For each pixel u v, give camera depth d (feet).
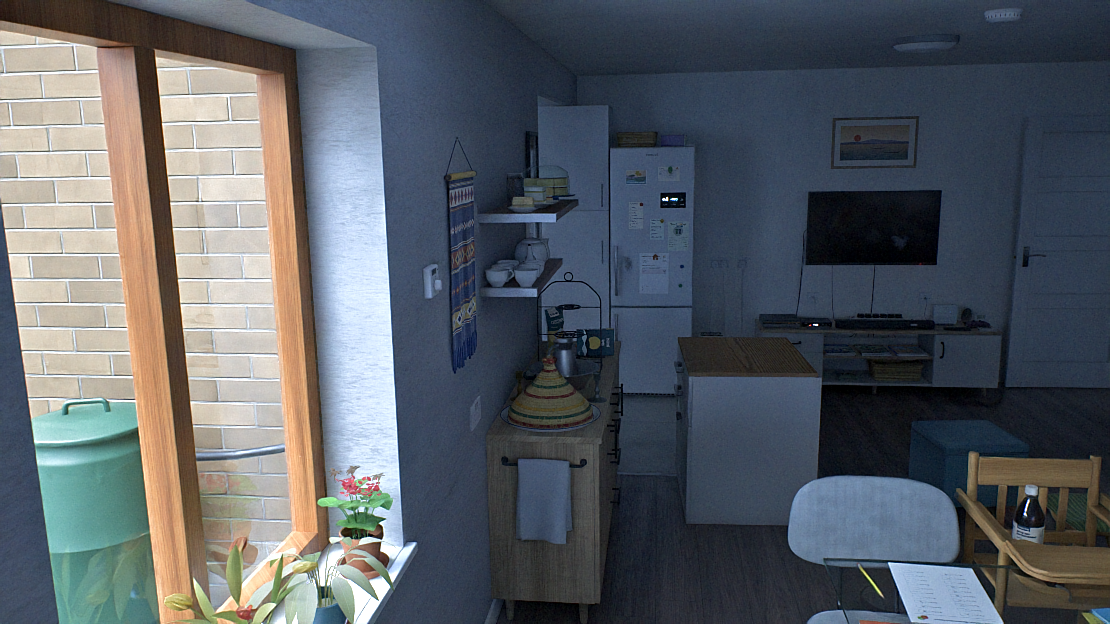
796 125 21.311
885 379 20.924
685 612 11.355
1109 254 20.513
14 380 2.852
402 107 7.115
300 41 6.080
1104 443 17.326
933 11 11.878
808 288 22.031
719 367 13.768
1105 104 20.334
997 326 21.614
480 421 10.312
